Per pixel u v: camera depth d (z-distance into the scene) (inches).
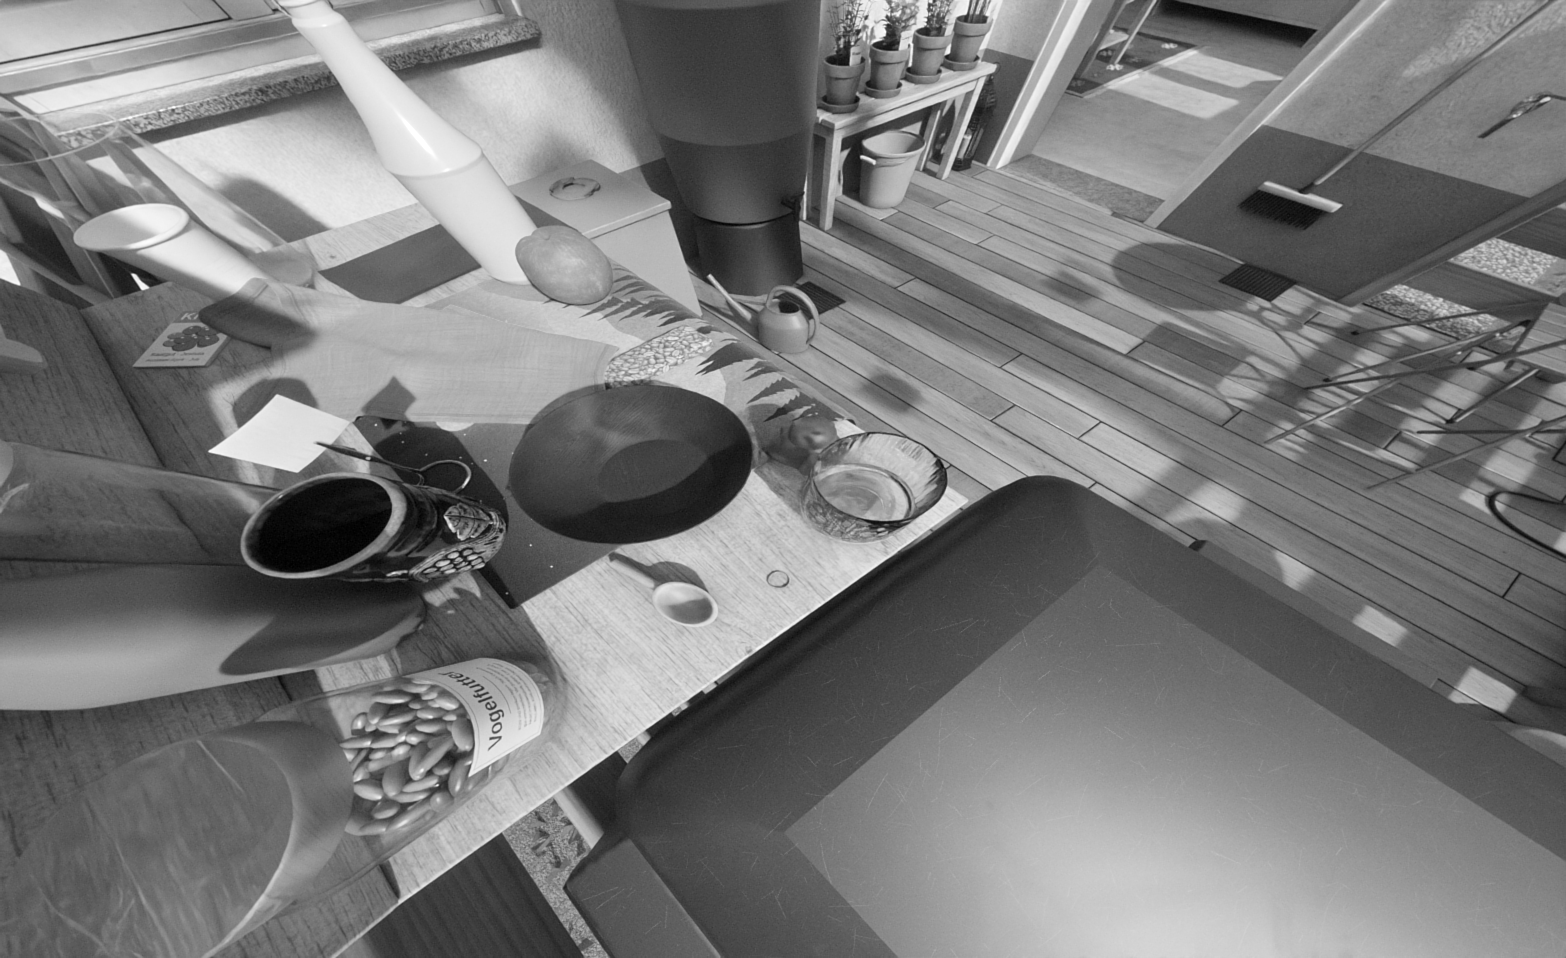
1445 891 7.38
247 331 14.82
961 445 50.79
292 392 14.17
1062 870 7.58
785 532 11.71
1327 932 7.16
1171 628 9.46
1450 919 7.21
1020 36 62.81
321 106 33.78
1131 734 8.53
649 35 33.99
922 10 55.49
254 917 4.32
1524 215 45.99
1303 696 8.80
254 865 4.44
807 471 11.00
